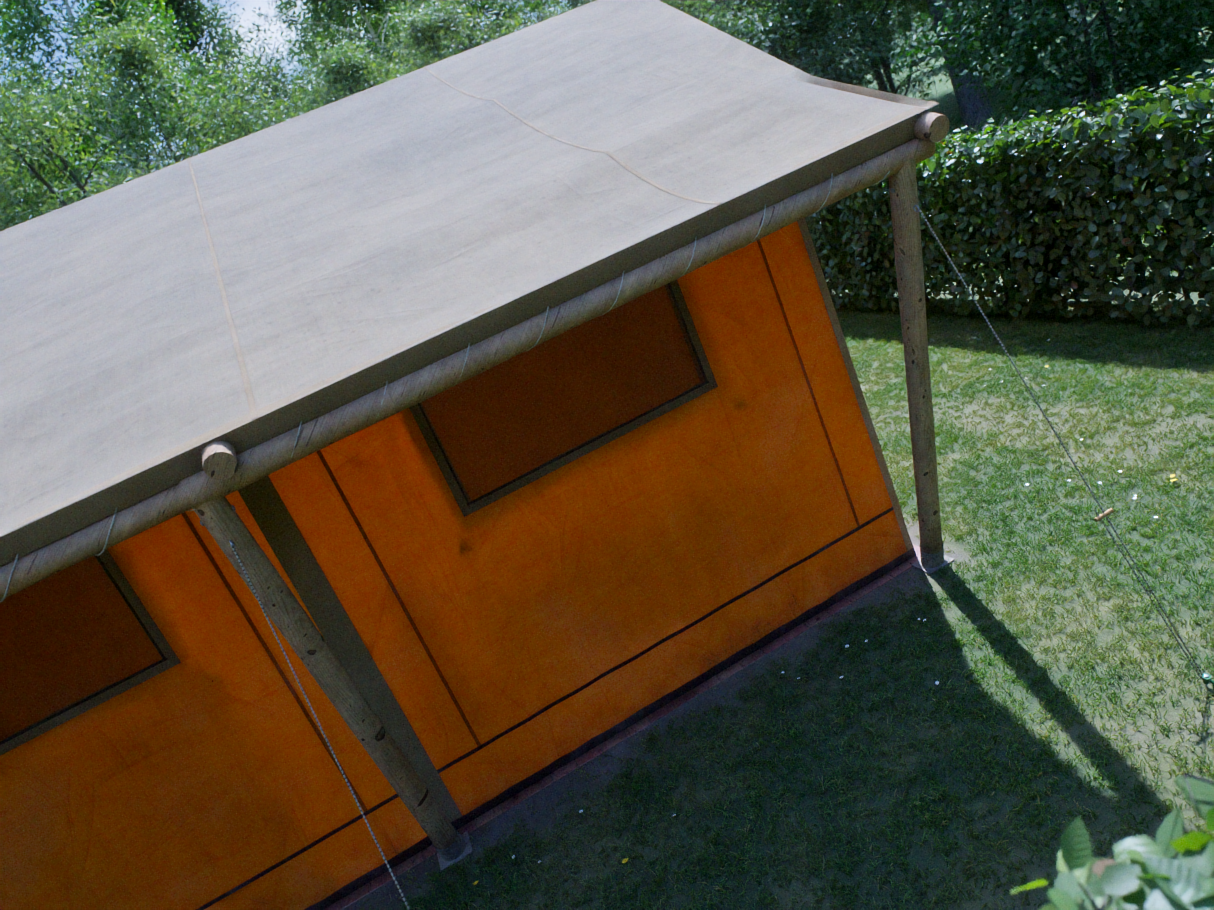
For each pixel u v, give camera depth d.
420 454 3.323
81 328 3.374
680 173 3.106
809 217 8.076
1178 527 3.573
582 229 2.941
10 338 3.524
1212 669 2.838
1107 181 5.648
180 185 4.670
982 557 3.910
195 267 3.531
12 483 2.536
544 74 4.591
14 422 2.810
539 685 3.654
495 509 3.455
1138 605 3.257
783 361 3.756
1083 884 0.945
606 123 3.766
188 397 2.600
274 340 2.792
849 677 3.520
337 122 5.058
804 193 2.827
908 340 3.326
